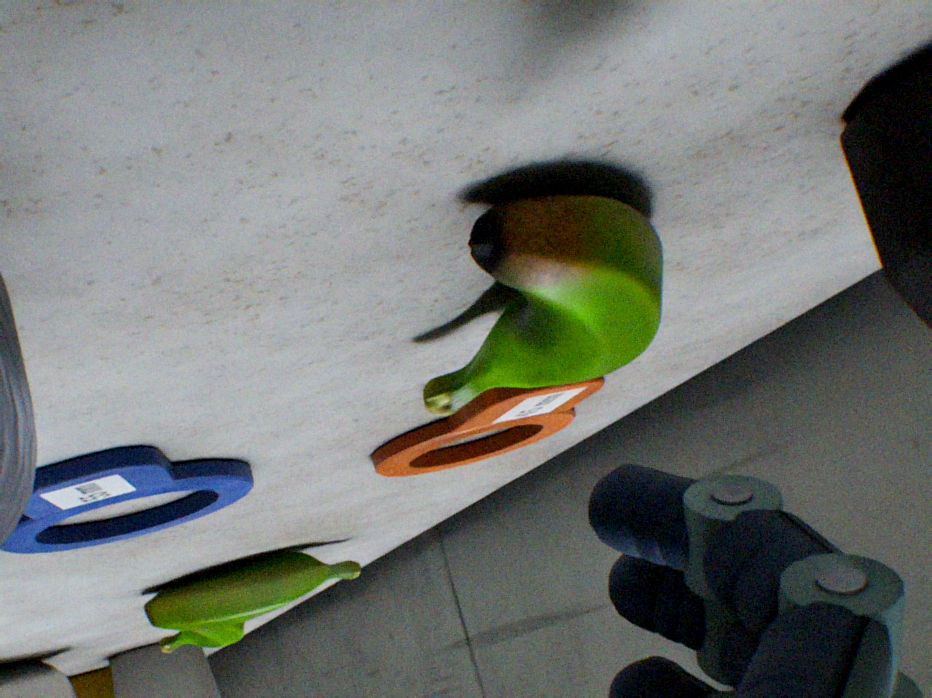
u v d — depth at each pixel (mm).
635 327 258
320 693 995
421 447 428
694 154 246
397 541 719
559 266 231
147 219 208
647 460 546
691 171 255
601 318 248
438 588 762
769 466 477
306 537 609
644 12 184
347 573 647
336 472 468
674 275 327
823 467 452
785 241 323
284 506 509
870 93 239
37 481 346
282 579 620
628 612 191
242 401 335
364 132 198
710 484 174
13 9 144
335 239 239
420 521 661
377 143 203
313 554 677
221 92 174
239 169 199
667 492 175
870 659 140
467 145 213
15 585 523
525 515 651
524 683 686
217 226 219
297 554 635
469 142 212
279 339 291
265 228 225
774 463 474
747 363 477
